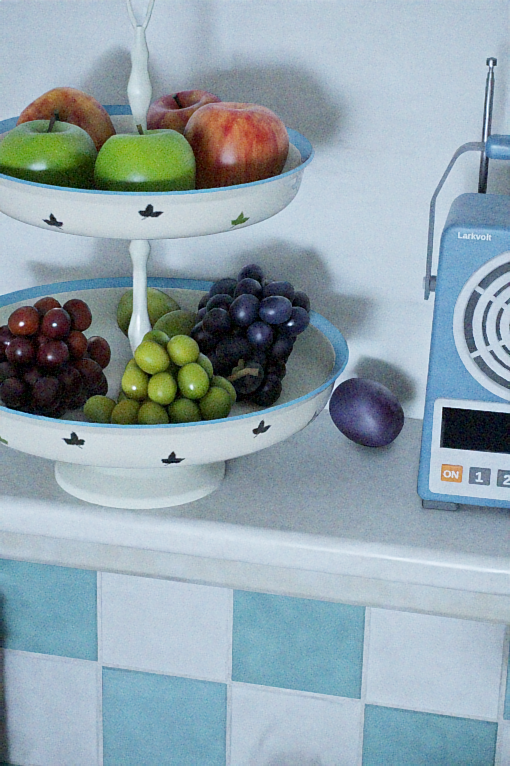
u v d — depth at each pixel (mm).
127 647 1348
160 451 1004
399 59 1144
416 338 1211
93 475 1106
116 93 1196
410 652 1294
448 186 1168
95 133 1065
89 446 1003
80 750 1393
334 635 1303
